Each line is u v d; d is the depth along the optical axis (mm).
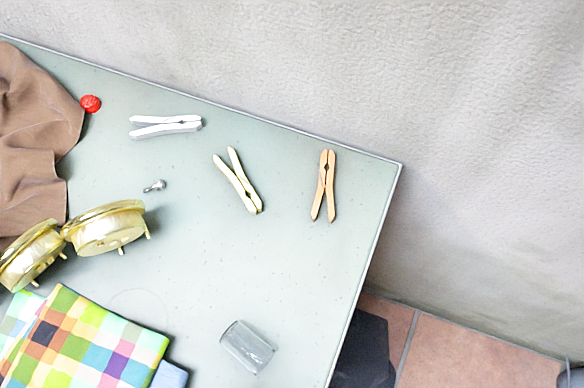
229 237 577
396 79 482
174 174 600
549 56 392
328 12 433
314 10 437
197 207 588
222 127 615
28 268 511
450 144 550
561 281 782
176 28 535
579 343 1041
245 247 573
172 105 625
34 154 579
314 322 549
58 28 624
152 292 562
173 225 583
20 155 579
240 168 588
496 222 679
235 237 577
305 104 580
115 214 521
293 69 527
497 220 673
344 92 532
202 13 496
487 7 371
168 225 583
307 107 585
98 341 535
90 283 567
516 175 559
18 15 630
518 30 380
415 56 445
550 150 497
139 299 560
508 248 741
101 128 619
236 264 568
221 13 486
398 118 540
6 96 610
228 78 589
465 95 468
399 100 511
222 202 589
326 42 470
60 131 613
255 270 566
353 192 588
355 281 560
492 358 1223
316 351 540
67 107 606
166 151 608
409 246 879
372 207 582
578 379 1102
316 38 470
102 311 550
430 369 1220
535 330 1068
